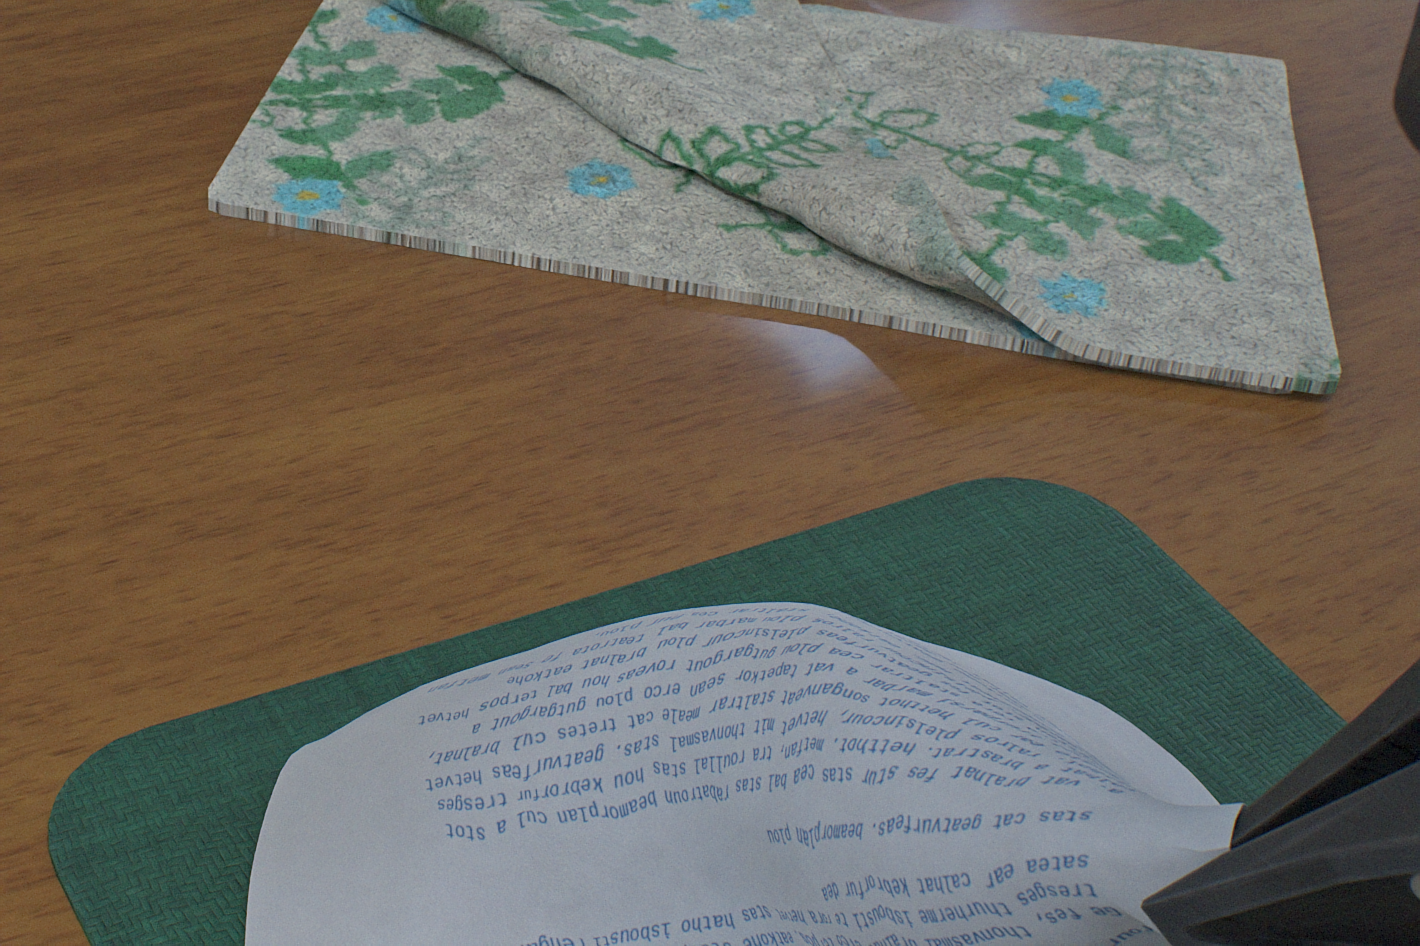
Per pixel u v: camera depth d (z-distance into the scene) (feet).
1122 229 2.162
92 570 1.781
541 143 2.267
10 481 1.861
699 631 1.456
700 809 1.399
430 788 1.512
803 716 1.326
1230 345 2.021
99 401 1.947
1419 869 0.940
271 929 1.492
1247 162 2.266
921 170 2.224
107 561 1.790
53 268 2.097
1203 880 1.056
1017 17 2.538
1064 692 1.545
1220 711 1.690
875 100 2.333
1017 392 2.000
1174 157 2.268
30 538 1.807
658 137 2.236
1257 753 1.656
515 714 1.505
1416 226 2.232
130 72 2.375
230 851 1.557
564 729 1.476
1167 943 1.142
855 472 1.907
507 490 1.874
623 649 1.489
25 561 1.786
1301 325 2.048
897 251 2.064
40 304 2.053
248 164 2.221
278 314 2.054
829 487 1.890
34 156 2.243
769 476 1.899
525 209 2.175
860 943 1.267
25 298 2.059
